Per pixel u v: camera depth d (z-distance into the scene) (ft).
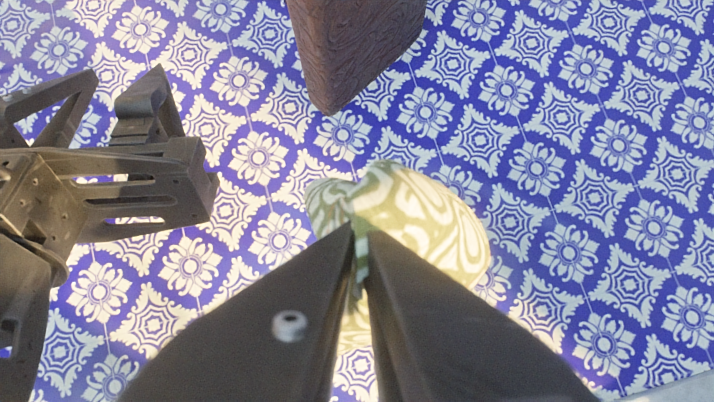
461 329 0.238
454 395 0.192
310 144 1.271
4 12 1.361
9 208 0.677
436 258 0.443
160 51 1.332
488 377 0.202
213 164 1.260
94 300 1.185
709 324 1.166
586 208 1.230
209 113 1.291
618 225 1.220
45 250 0.723
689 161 1.255
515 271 1.196
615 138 1.270
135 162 0.743
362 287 0.394
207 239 1.217
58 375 1.147
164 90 0.913
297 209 1.233
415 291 0.276
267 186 1.246
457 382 0.199
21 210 0.697
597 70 1.313
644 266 1.197
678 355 1.150
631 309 1.174
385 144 1.270
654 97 1.295
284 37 1.339
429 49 1.329
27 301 0.654
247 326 0.234
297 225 1.223
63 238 0.779
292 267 0.301
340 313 0.342
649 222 1.221
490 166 1.255
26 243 0.709
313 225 0.474
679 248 1.206
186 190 0.786
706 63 1.316
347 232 0.368
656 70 1.312
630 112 1.286
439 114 1.287
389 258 0.321
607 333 1.162
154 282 1.194
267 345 0.220
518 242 1.211
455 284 0.284
